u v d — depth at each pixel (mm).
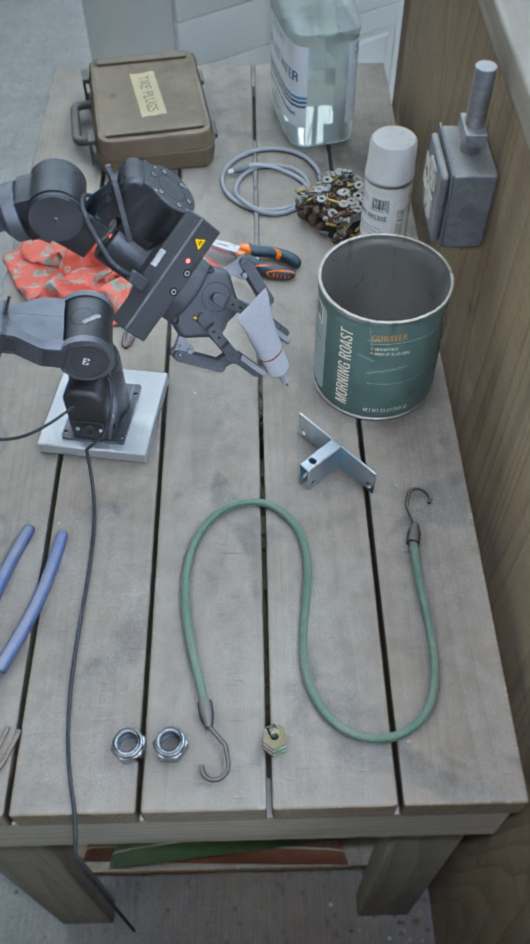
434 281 1025
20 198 791
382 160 1074
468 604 911
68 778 801
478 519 1098
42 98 3082
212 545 957
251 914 1510
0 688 858
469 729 831
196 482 1008
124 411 1038
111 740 827
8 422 1064
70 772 804
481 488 1080
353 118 1461
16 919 1507
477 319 1081
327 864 1355
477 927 1152
